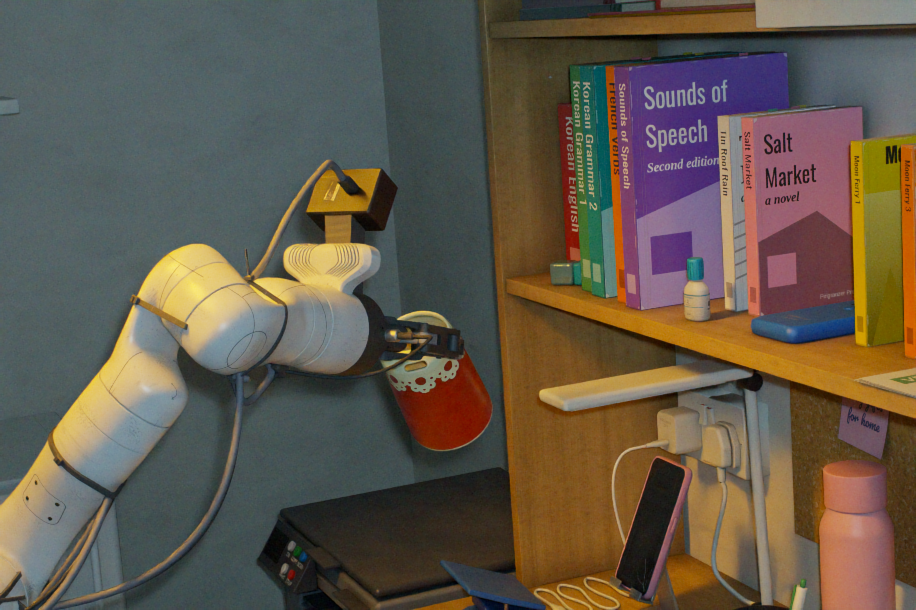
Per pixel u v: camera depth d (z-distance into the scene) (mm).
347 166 2880
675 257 1688
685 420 1958
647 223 1669
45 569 1327
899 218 1438
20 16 2623
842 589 1606
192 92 2751
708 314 1603
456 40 2566
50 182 2678
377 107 2887
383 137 2900
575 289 1830
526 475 1988
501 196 1922
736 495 1983
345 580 2076
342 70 2852
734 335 1531
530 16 1857
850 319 1496
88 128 2691
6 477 2312
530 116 1922
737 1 1471
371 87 2878
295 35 2809
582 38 1935
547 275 1935
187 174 2768
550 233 1954
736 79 1687
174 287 1235
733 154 1612
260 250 2838
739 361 1488
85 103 2683
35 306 2697
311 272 1399
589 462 2021
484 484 2368
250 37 2778
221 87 2770
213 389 2840
